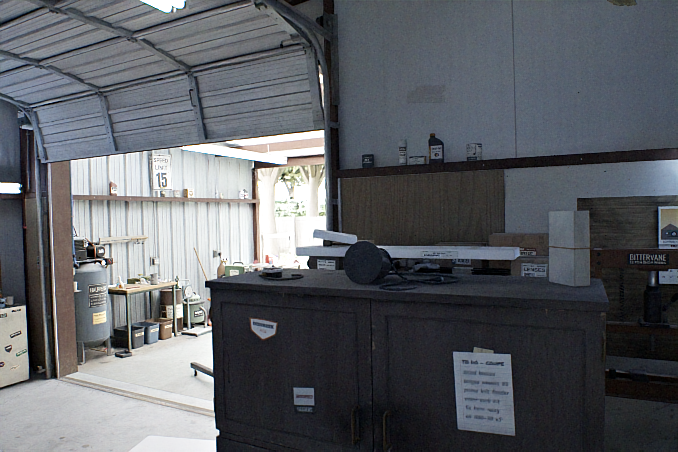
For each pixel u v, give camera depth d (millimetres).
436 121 3603
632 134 3033
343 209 3746
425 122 3642
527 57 3290
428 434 1235
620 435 2926
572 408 1078
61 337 5533
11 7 3055
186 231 8422
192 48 3773
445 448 1215
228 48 3704
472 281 1391
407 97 3694
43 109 5182
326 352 1364
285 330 1424
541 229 3103
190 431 4071
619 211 2896
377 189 3613
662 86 2943
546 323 1098
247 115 4007
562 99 3206
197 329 7591
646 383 2506
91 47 3759
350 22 3891
